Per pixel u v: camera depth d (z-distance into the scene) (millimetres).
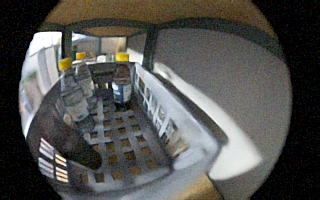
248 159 67
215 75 156
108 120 256
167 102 169
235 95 119
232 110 127
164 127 191
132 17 218
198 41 173
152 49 371
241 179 56
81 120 154
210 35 136
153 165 177
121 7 125
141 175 141
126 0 91
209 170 162
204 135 97
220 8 52
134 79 366
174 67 282
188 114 122
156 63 390
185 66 236
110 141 195
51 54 253
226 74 131
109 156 164
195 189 116
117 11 148
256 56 58
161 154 199
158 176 145
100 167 126
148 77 235
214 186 110
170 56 290
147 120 287
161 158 189
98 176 110
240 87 106
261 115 63
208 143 90
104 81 315
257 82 69
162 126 199
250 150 71
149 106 254
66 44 159
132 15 196
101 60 698
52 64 311
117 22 228
